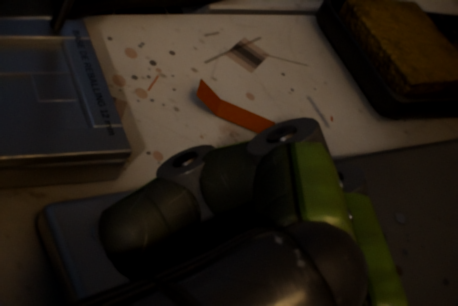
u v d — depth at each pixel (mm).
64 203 198
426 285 235
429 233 254
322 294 82
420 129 318
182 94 267
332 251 86
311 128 121
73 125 216
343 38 320
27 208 205
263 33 316
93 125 216
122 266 138
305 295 81
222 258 84
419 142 311
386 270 110
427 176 276
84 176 216
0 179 200
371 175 262
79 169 212
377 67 315
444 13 414
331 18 325
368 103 314
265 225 97
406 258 240
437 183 276
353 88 317
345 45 319
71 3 227
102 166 216
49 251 192
